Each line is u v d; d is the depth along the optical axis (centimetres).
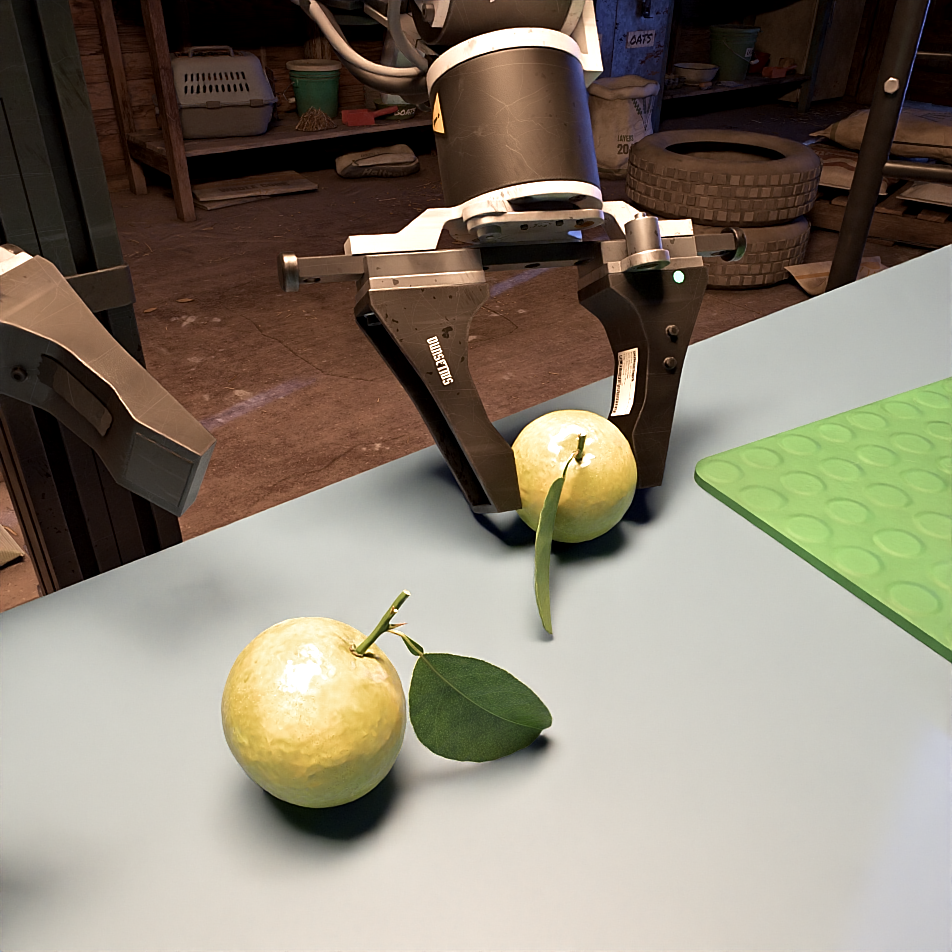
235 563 29.2
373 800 21.3
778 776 22.1
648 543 30.5
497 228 28.1
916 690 24.7
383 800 21.3
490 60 28.0
